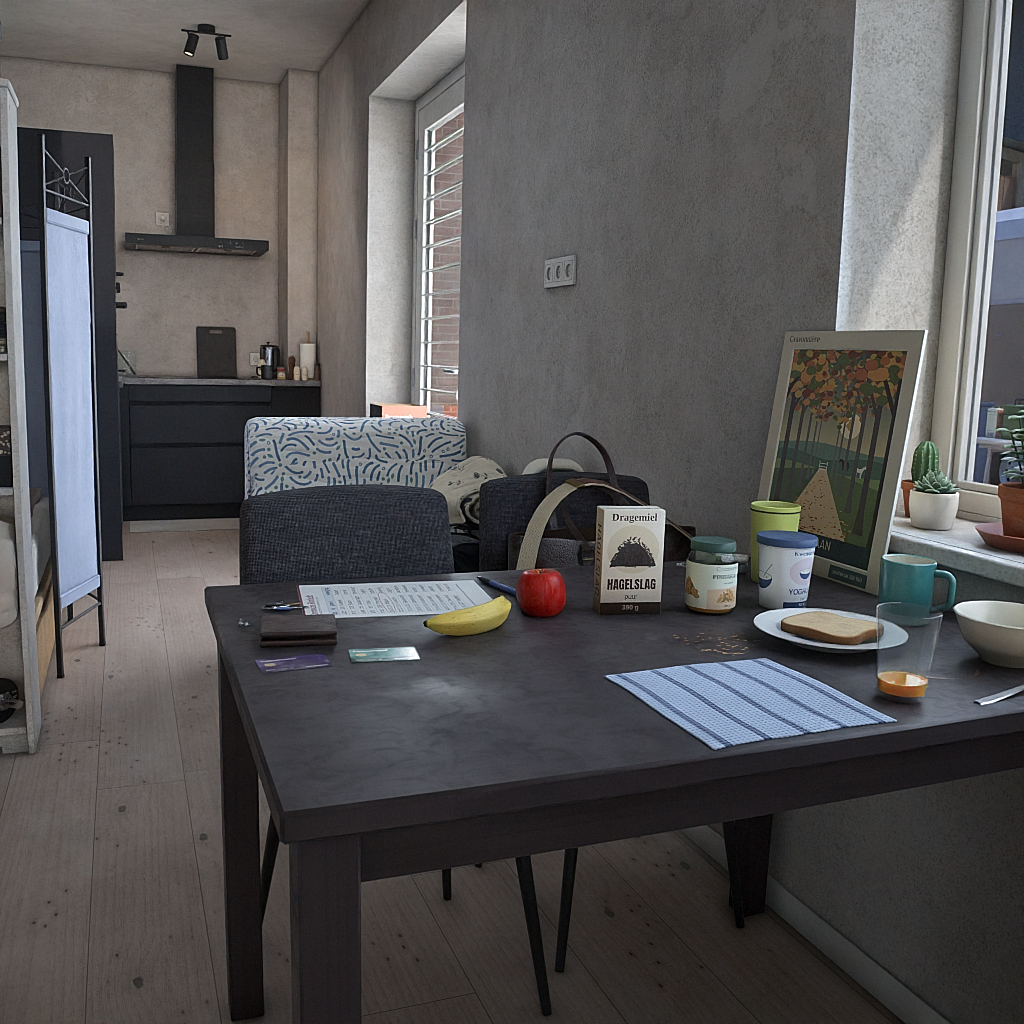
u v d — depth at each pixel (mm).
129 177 6608
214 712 3103
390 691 1132
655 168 2442
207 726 2986
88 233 3490
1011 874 1491
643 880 2173
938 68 1836
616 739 1008
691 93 2275
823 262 1865
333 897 869
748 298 2096
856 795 1099
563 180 2952
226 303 6965
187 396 6398
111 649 3708
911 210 1862
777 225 1993
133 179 6619
